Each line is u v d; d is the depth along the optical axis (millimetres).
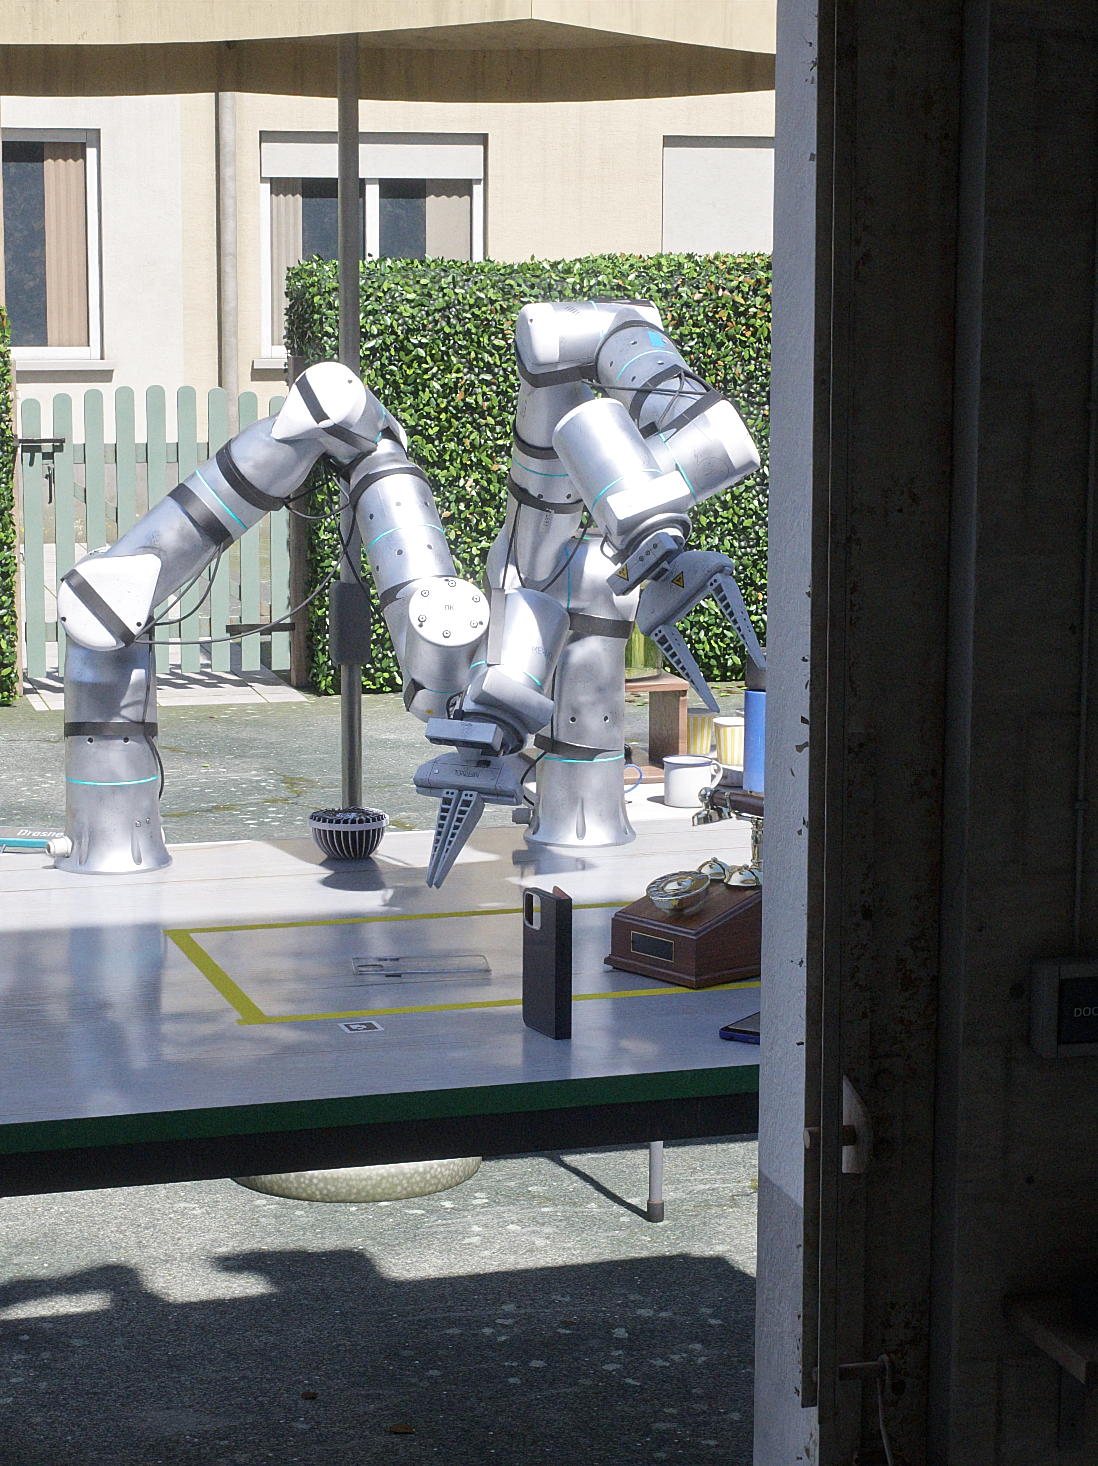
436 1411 4624
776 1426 2576
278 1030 3356
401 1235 5429
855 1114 2343
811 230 2391
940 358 2328
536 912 3939
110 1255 5318
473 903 3990
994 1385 2422
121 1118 3037
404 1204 5601
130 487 11581
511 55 6557
